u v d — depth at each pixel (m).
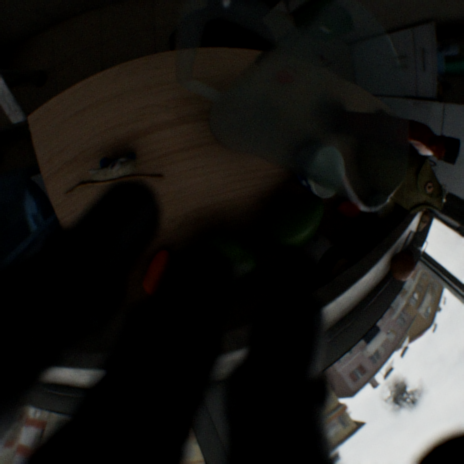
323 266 0.263
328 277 0.312
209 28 0.307
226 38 0.364
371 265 0.193
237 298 0.307
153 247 0.214
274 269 0.329
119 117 0.117
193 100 0.141
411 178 0.150
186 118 0.151
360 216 0.378
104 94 0.091
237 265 0.177
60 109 0.068
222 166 0.197
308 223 0.203
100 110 0.100
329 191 0.229
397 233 0.236
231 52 0.115
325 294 0.177
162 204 0.192
